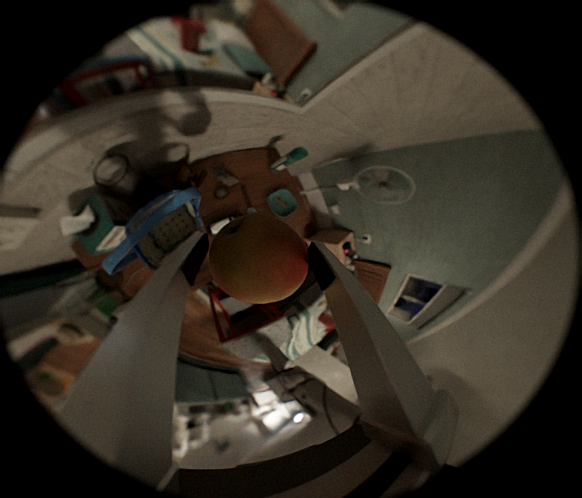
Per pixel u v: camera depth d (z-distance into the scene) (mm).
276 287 53
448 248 397
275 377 2652
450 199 247
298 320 1028
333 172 969
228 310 908
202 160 225
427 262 638
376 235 1079
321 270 61
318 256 66
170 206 93
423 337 740
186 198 104
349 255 1248
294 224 493
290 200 443
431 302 647
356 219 1180
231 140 202
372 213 967
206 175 256
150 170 122
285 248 52
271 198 400
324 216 1526
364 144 370
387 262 1118
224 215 336
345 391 848
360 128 202
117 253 54
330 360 1708
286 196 431
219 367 1074
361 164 682
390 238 943
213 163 251
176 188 199
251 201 372
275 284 52
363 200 957
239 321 1222
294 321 1016
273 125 182
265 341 514
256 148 319
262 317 1204
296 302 1182
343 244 1233
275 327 550
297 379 271
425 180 339
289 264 53
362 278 1567
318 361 1787
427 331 705
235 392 704
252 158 316
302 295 1326
